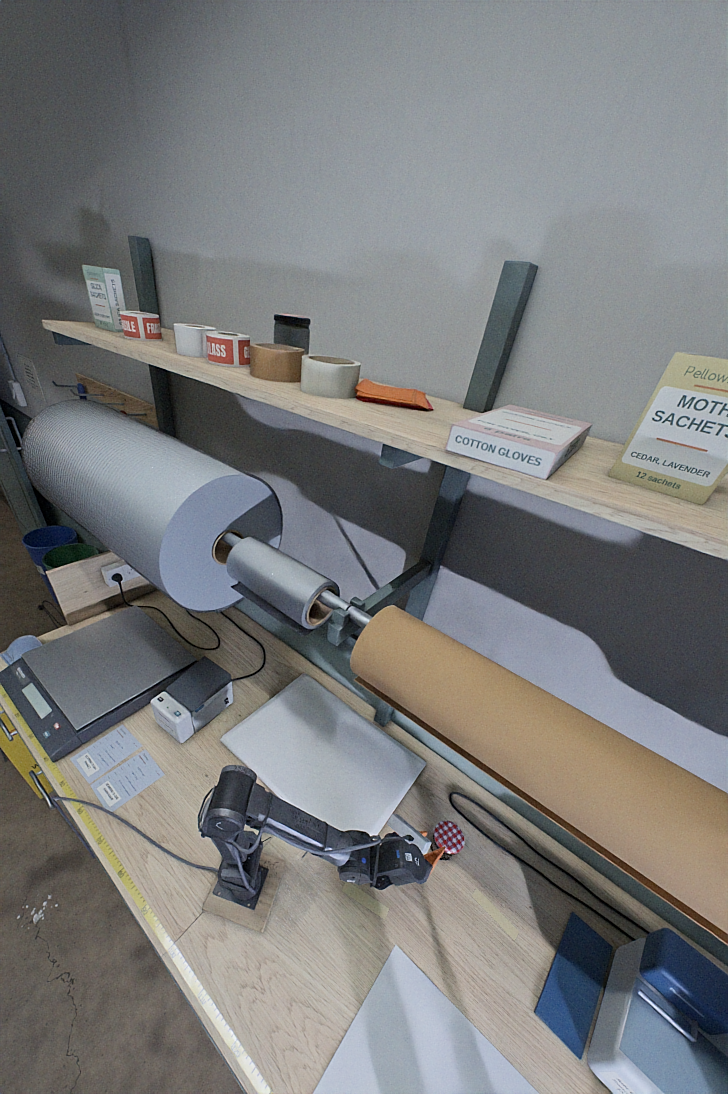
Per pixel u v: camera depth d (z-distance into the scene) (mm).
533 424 500
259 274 900
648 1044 670
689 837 413
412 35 567
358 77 629
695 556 610
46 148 1194
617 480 450
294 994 756
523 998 787
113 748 1101
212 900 847
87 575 1411
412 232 671
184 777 1060
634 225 508
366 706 1311
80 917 1461
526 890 937
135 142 968
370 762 1140
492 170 573
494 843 1013
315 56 654
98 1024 1260
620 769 453
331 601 690
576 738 479
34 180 1302
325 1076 680
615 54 462
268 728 1191
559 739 481
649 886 477
